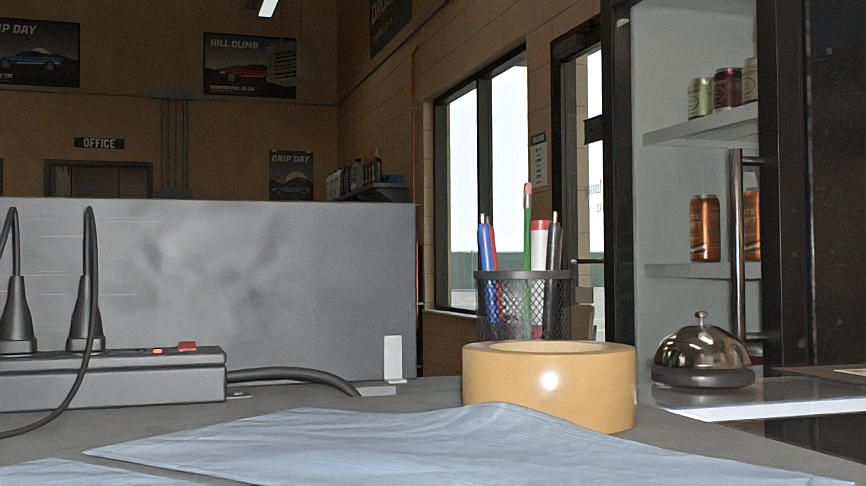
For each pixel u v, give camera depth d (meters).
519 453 0.448
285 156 8.936
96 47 8.425
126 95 8.472
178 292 0.720
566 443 0.464
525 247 0.748
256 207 0.741
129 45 8.517
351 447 0.463
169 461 0.435
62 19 8.342
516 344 0.597
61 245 0.694
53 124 8.287
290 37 8.993
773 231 1.444
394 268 0.775
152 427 0.547
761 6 1.475
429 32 5.955
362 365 0.764
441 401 0.647
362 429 0.519
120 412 0.606
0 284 0.680
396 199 6.377
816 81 1.461
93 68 8.411
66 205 0.696
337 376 0.694
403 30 6.597
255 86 8.865
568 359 0.507
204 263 0.727
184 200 0.724
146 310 0.712
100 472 0.413
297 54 8.191
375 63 7.461
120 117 8.470
